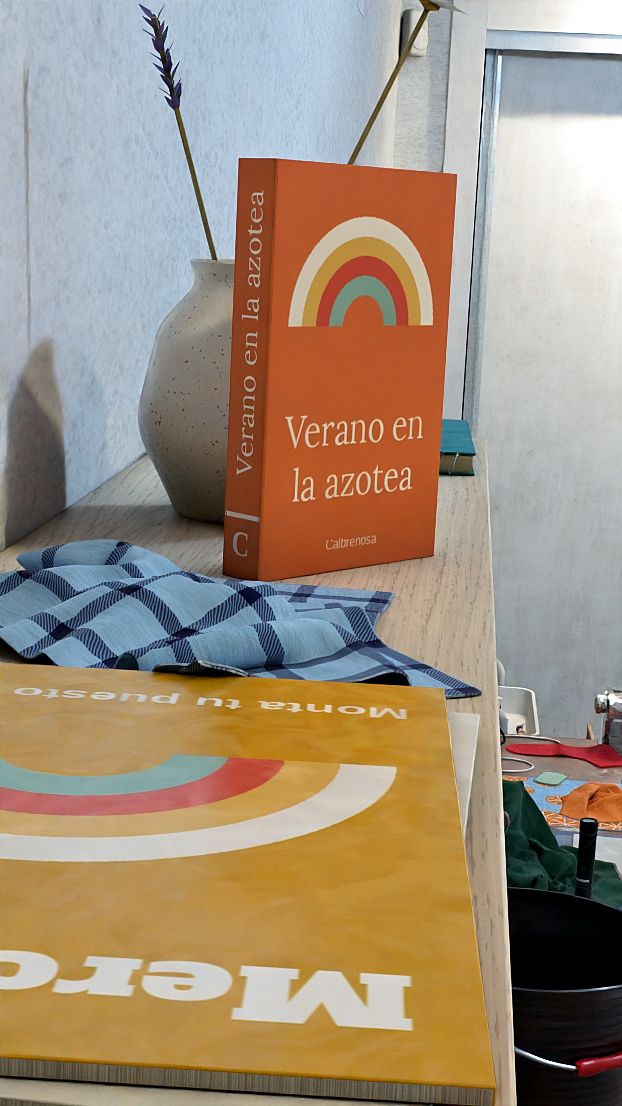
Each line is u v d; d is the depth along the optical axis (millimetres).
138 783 467
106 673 577
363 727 530
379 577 827
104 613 656
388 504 856
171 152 1253
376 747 510
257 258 778
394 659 664
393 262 830
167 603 662
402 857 421
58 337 946
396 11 4105
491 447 4575
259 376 784
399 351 843
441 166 4399
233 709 542
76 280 980
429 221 843
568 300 4488
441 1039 327
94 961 354
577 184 4434
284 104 1939
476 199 4471
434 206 844
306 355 798
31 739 501
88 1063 313
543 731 4699
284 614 675
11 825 430
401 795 468
